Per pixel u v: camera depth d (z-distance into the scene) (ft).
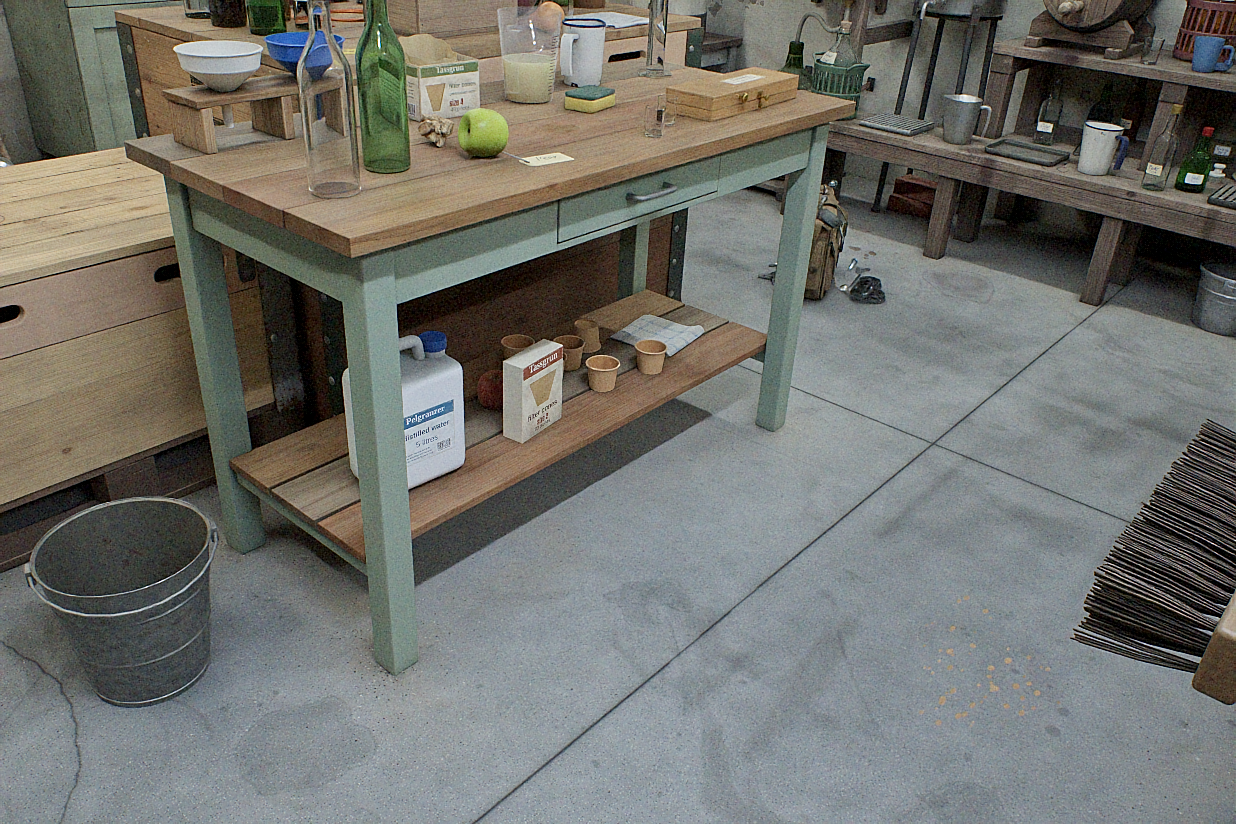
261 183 4.740
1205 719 5.623
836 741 5.344
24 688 5.377
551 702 5.483
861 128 11.996
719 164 6.268
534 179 5.021
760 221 12.877
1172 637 2.099
